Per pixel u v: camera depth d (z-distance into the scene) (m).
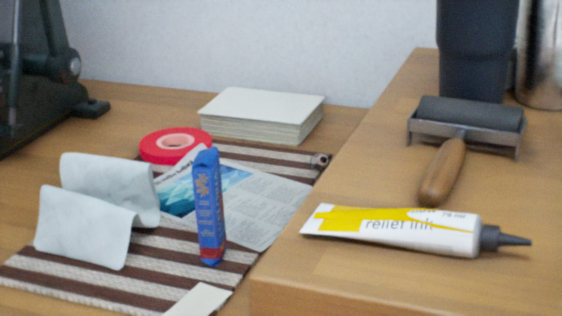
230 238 0.805
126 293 0.722
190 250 0.787
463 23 0.766
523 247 0.594
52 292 0.727
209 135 1.021
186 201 0.882
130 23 1.254
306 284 0.561
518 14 0.782
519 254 0.585
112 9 1.255
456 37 0.777
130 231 0.826
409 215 0.590
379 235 0.590
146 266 0.763
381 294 0.546
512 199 0.664
